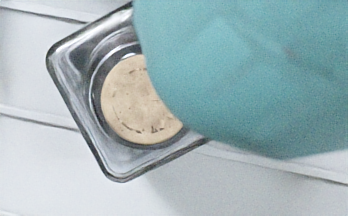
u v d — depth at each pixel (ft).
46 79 0.738
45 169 0.739
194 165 0.710
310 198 0.690
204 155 0.709
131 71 0.491
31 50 0.741
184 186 0.712
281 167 0.686
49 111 0.738
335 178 0.676
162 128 0.487
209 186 0.708
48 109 0.738
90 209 0.730
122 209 0.724
